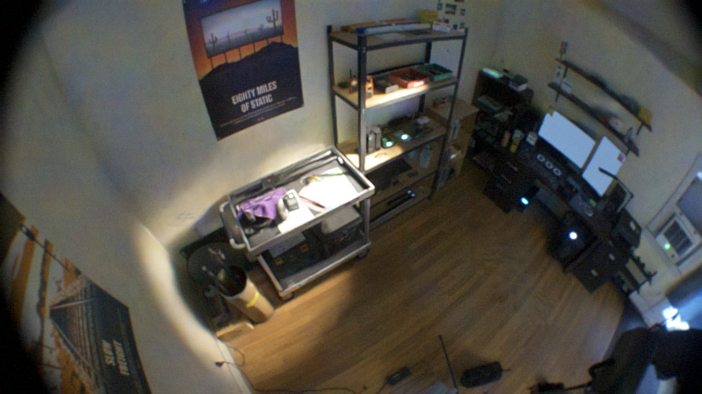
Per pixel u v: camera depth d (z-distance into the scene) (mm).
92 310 470
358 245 2247
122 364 467
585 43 1509
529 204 2747
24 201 255
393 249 2458
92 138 825
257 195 1722
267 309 1886
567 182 1988
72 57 492
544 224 2599
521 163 2202
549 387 1283
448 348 1798
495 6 2024
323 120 1865
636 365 219
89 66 607
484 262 2330
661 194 1237
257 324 1920
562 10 1520
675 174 1026
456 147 2826
